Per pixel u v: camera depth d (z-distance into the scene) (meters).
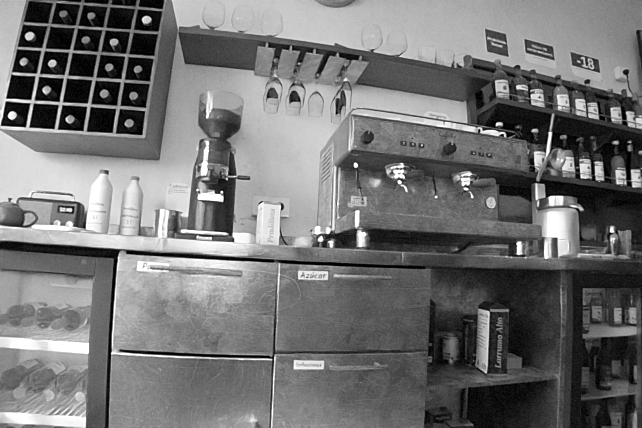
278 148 1.746
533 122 1.945
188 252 1.020
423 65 1.644
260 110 1.753
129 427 0.950
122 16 1.443
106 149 1.489
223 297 1.041
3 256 0.964
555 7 2.209
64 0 1.403
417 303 1.142
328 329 1.083
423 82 1.787
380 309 1.118
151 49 1.509
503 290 1.587
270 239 1.338
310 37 1.848
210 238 1.204
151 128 1.428
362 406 1.072
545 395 1.281
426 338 1.134
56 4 1.345
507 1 2.132
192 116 1.692
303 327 1.071
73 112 1.375
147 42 1.457
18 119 1.268
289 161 1.748
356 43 1.891
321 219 1.582
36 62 1.395
